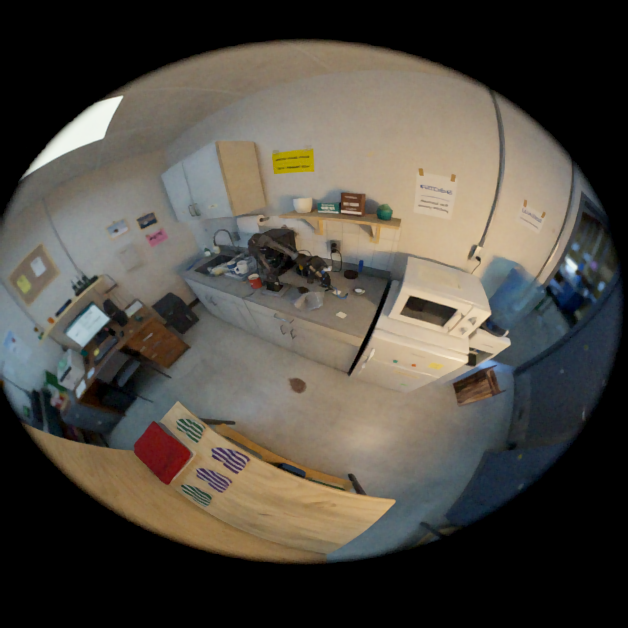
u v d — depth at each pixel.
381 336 0.807
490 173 0.325
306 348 1.389
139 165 0.820
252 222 1.222
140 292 1.605
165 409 1.185
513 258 0.552
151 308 1.801
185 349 1.787
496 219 0.490
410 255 0.973
